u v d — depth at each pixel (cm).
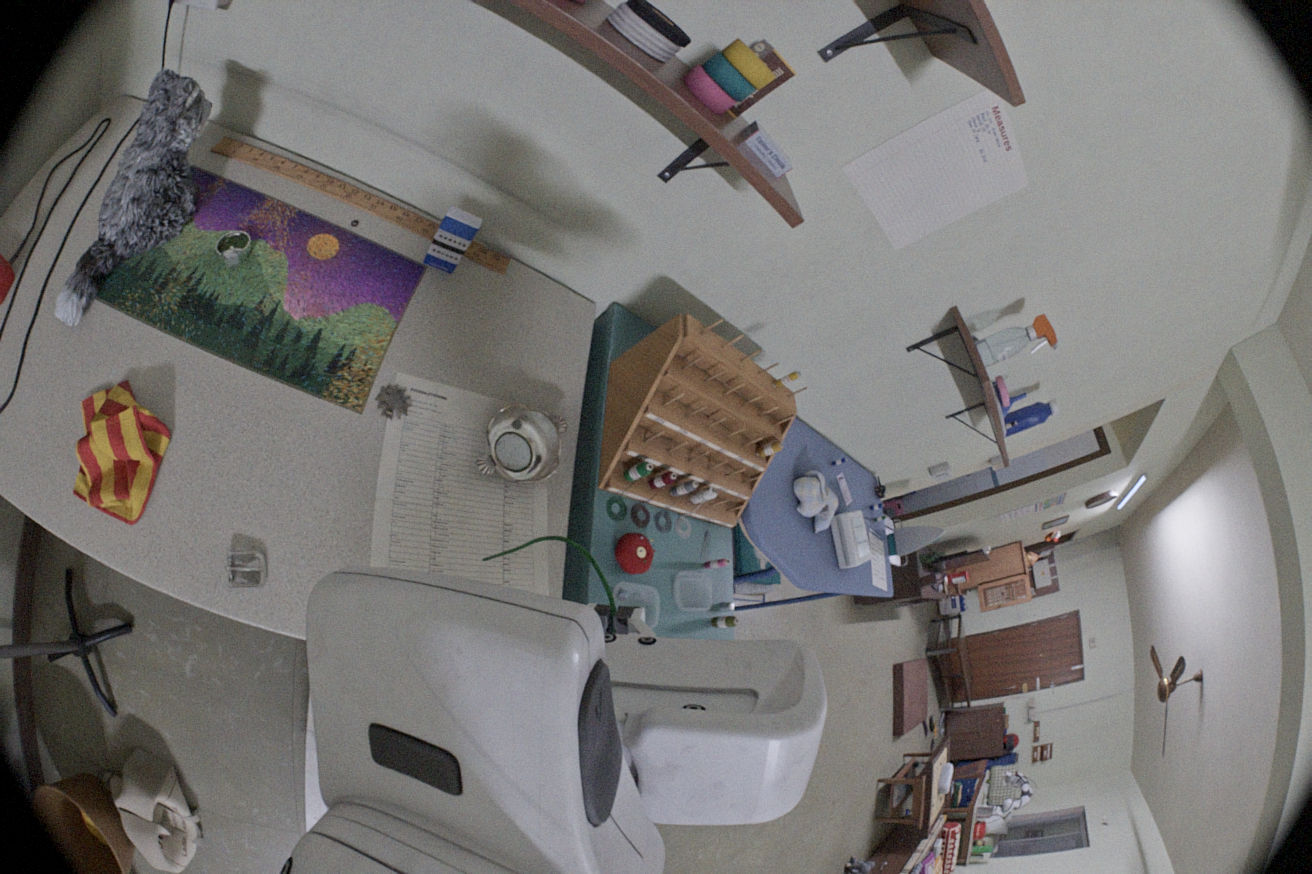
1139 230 40.6
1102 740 248.5
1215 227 26.5
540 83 40.0
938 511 250.6
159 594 45.4
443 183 52.4
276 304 35.8
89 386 14.1
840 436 128.9
